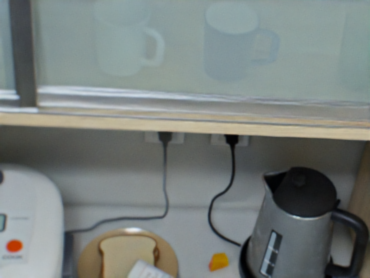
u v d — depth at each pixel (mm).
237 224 1720
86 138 1572
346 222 1500
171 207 1723
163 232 1674
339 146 1659
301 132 1196
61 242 1426
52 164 1607
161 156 1624
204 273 1619
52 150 1583
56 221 1421
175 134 1579
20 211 1399
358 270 1567
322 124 1196
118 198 1689
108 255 1559
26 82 1089
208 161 1647
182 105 1164
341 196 1758
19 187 1436
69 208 1679
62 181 1640
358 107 1204
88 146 1586
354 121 1217
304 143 1643
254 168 1674
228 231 1703
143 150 1608
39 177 1465
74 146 1582
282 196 1488
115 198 1688
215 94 1166
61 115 1129
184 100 1159
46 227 1391
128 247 1579
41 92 1122
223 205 1736
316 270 1569
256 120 1185
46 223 1397
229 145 1616
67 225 1648
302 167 1551
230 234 1698
